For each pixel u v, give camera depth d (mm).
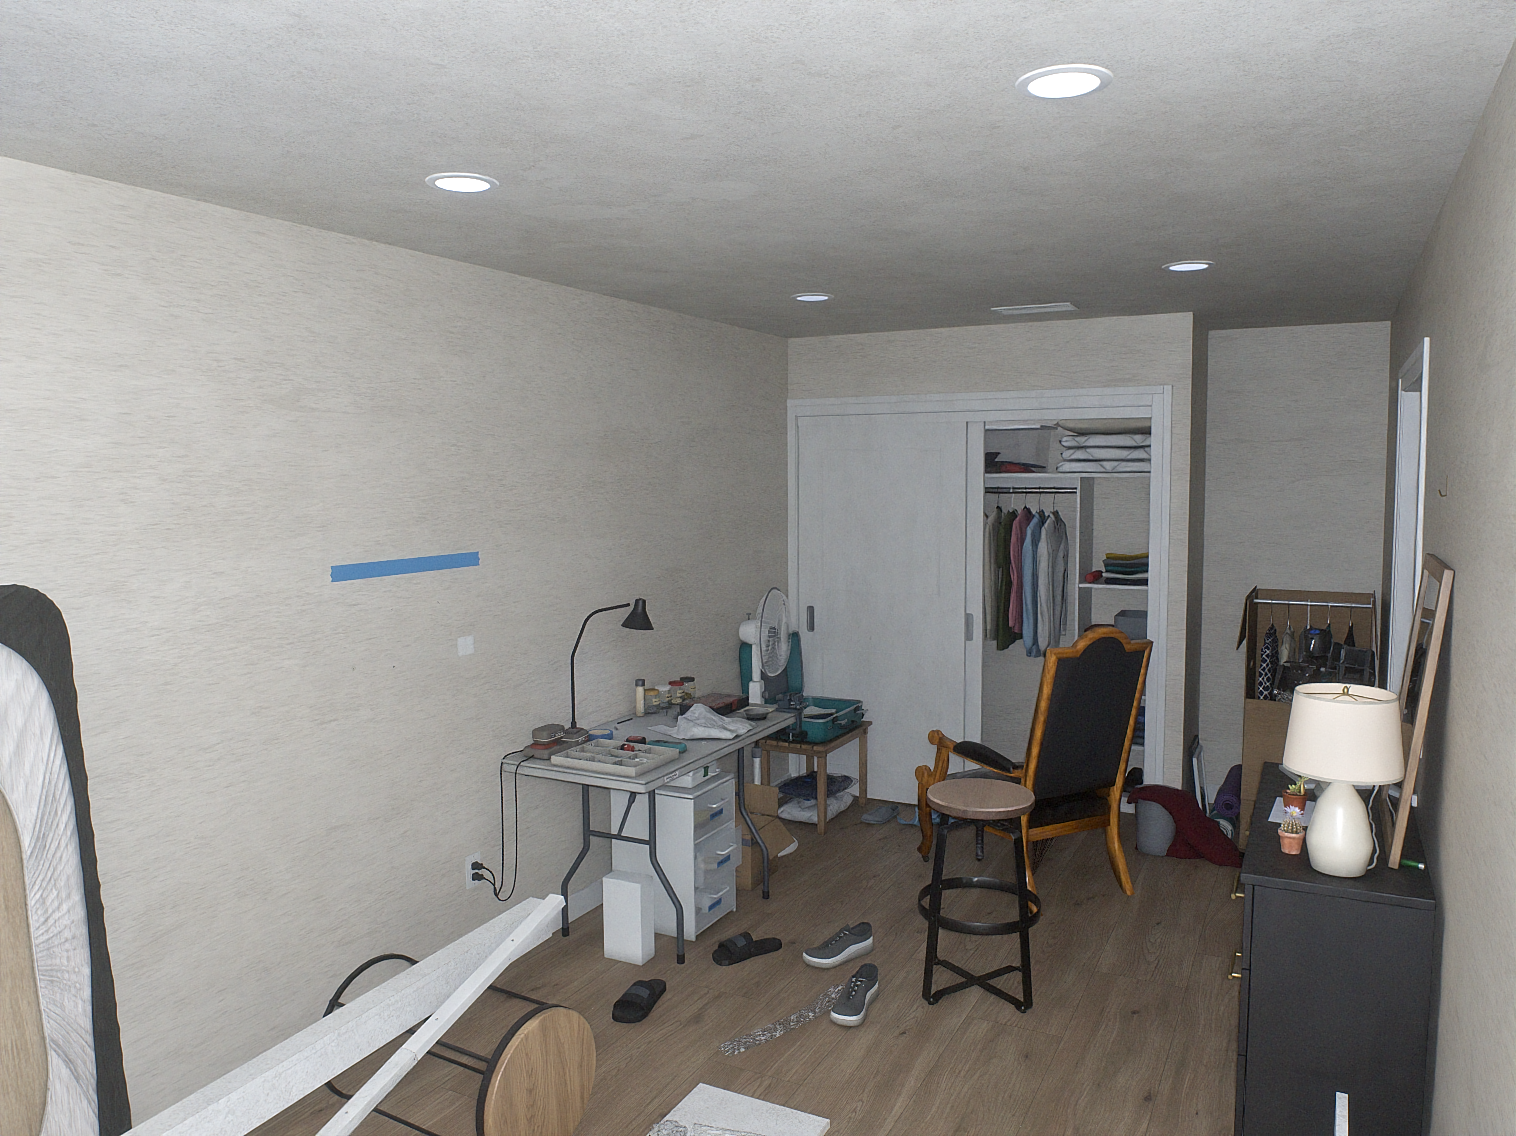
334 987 3203
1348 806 2412
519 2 1604
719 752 3959
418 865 3497
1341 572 5293
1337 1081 2401
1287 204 2856
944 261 3648
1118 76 1922
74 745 2287
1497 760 1725
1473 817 1957
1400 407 4144
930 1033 3349
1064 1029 3363
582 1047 2820
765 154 2399
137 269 2603
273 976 3011
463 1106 2967
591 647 4297
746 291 4239
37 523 2415
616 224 3070
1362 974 2363
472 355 3650
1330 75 1909
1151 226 3123
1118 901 4365
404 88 1959
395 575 3376
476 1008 3521
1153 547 4979
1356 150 2364
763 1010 3504
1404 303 4209
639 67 1872
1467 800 2043
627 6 1623
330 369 3129
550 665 4072
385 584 3341
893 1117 2909
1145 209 2917
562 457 4098
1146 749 5058
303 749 3085
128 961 2632
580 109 2088
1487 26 1685
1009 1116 2907
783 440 5750
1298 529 5368
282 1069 2398
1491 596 1851
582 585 4233
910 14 1658
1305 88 1977
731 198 2787
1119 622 5463
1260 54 1814
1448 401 2601
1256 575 5472
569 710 4183
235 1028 2905
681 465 4853
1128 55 1823
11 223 2342
